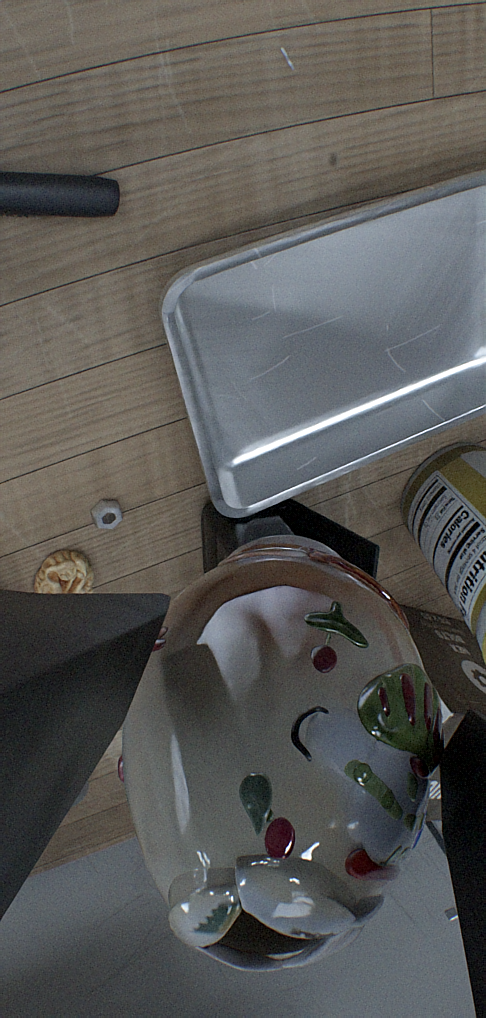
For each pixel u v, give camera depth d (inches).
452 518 16.93
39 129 11.00
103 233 12.37
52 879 22.82
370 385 16.26
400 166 13.61
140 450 15.11
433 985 19.47
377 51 12.15
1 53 10.13
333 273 14.37
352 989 19.68
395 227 14.27
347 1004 19.40
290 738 4.29
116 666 3.39
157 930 21.44
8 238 11.81
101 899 22.25
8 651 2.29
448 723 17.67
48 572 15.49
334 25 11.63
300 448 16.11
